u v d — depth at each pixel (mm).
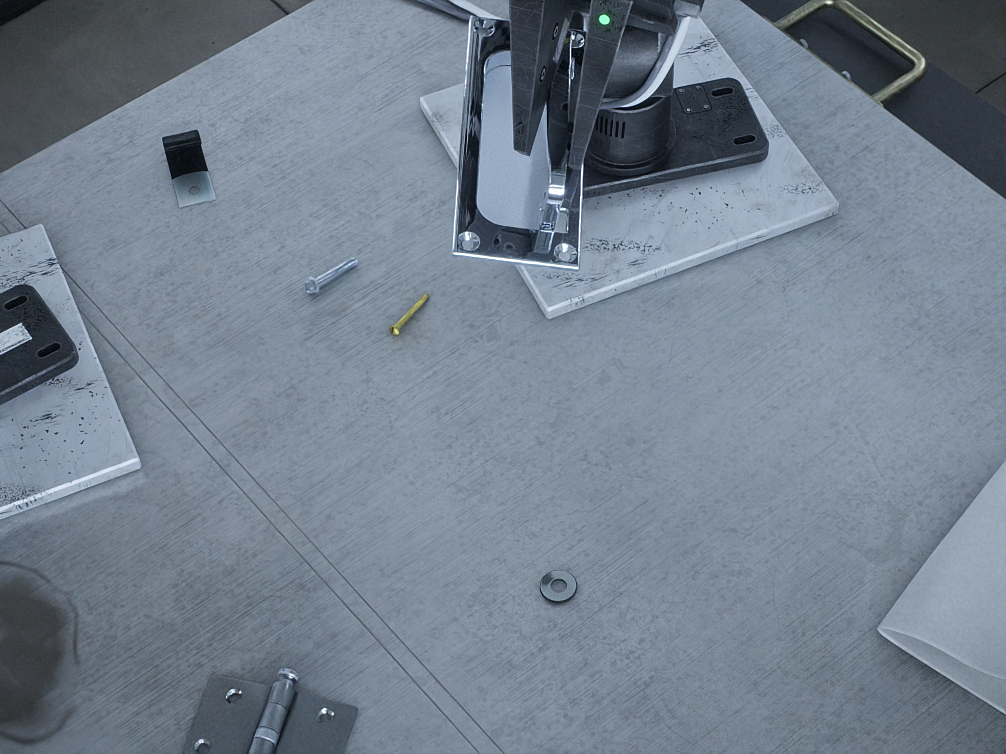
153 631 1197
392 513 1243
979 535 1198
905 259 1355
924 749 1137
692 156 1388
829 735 1143
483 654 1181
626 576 1211
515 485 1253
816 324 1323
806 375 1298
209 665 1182
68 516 1248
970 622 1163
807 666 1171
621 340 1320
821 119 1436
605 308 1336
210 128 1447
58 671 1181
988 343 1310
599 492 1248
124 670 1181
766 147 1392
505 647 1184
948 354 1306
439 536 1232
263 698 1162
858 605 1194
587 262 1346
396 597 1206
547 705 1160
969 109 1469
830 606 1194
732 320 1327
